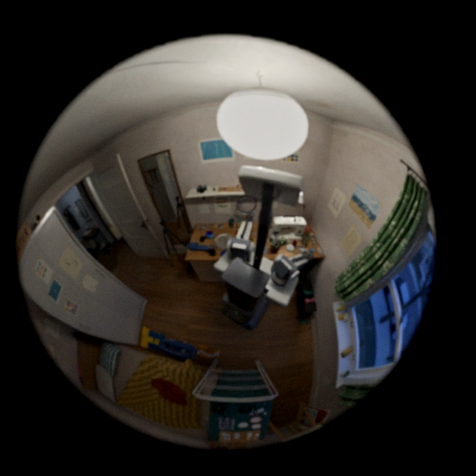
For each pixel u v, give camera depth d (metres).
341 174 0.868
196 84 0.301
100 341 0.952
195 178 1.385
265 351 1.273
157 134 0.944
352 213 0.828
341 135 0.622
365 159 0.469
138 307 1.624
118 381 0.554
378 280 0.474
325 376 0.611
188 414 0.429
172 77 0.171
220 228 1.755
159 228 2.020
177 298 1.890
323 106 0.367
